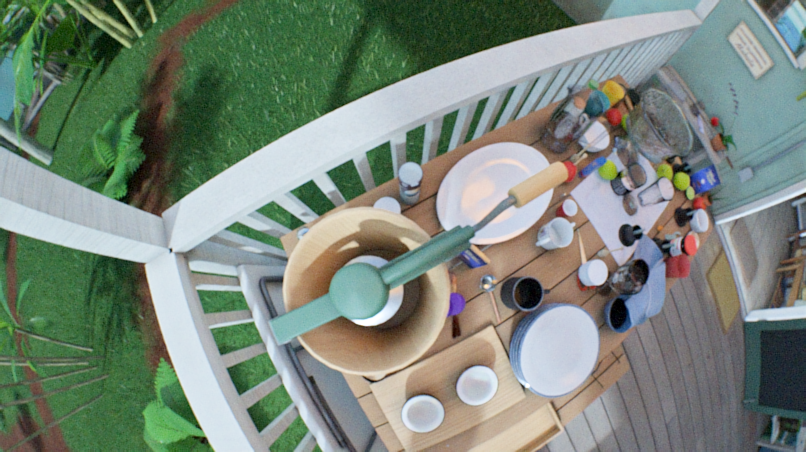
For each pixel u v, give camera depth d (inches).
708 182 26.49
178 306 20.94
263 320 33.83
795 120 19.76
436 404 22.89
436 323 16.77
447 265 29.28
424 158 41.47
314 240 19.09
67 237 11.83
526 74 26.37
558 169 12.02
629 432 44.07
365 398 25.75
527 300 27.51
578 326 24.40
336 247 23.04
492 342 26.32
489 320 27.60
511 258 29.23
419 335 18.55
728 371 43.25
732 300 49.58
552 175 11.95
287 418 27.55
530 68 26.61
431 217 30.68
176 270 21.86
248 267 36.87
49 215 9.37
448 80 26.17
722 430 36.32
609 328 26.45
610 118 32.32
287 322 15.85
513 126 33.47
